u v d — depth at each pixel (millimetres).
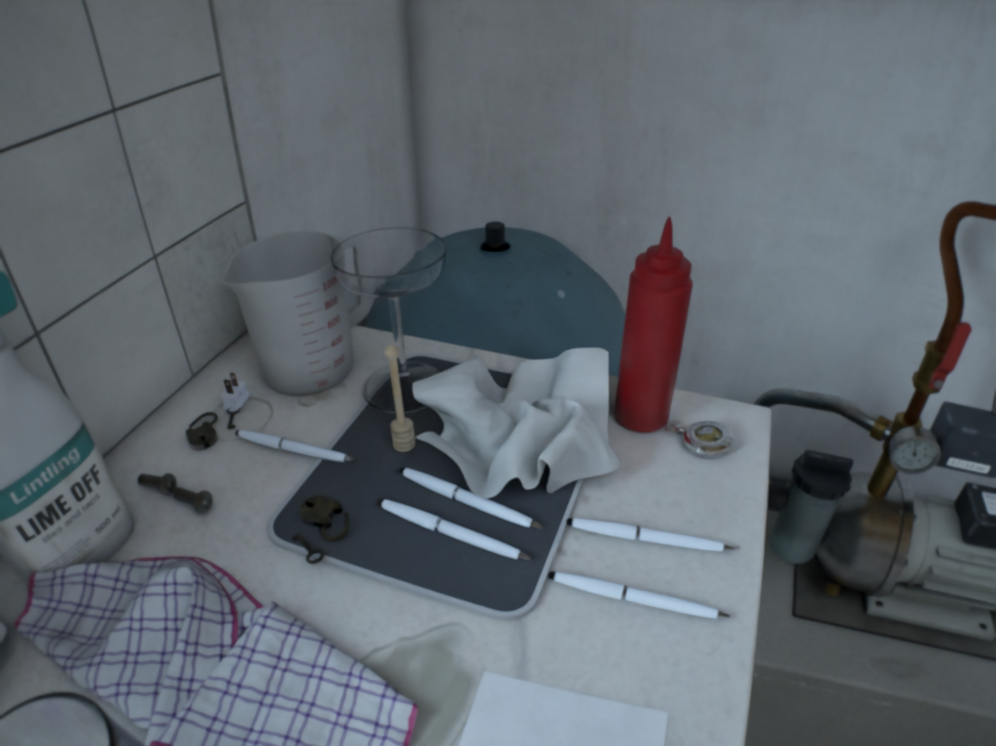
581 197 1050
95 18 471
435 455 590
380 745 378
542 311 829
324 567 494
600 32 884
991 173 796
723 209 978
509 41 935
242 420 637
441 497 548
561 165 1029
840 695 903
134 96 531
